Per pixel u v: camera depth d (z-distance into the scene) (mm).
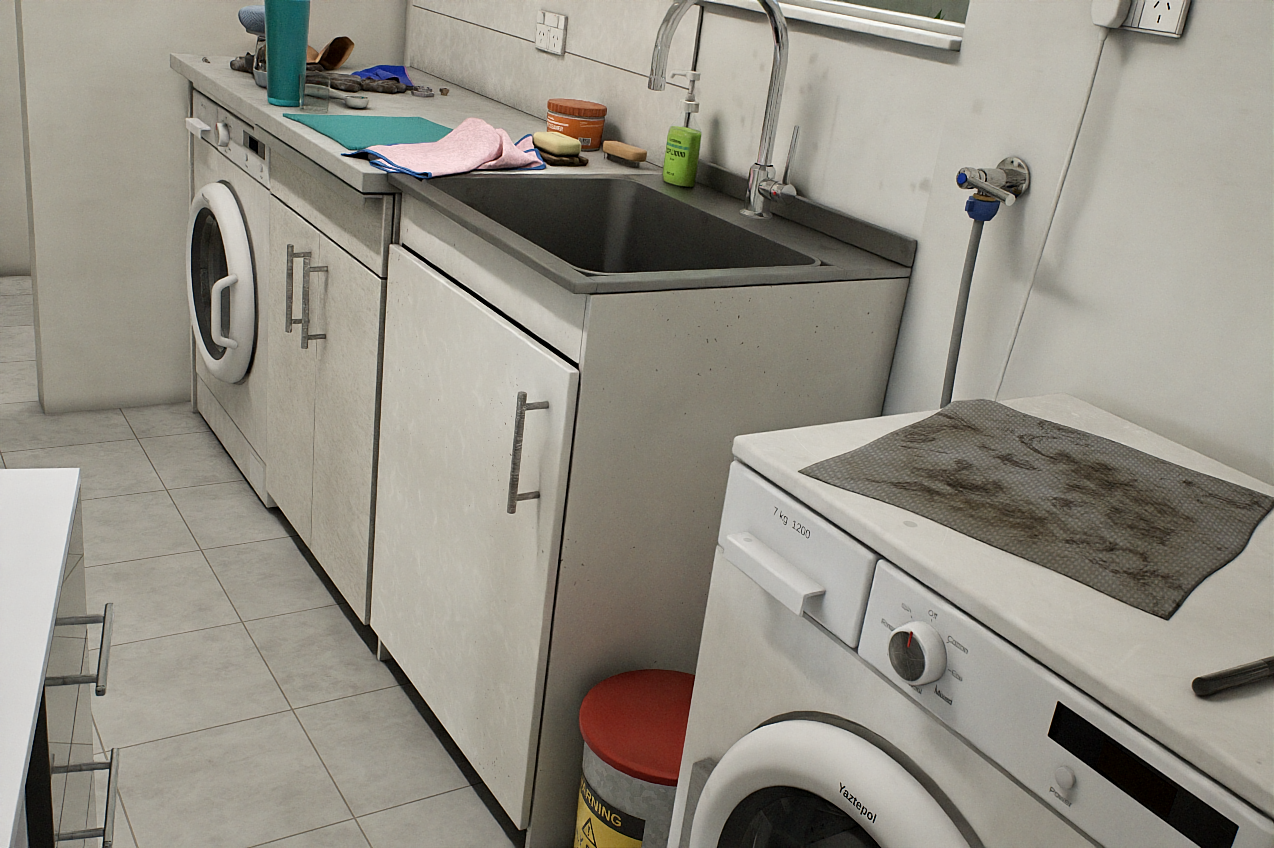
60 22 2785
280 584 2486
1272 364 1350
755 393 1712
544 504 1625
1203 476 1280
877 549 1071
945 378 1682
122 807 1847
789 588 1133
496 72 2785
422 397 1934
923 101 1736
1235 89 1354
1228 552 1110
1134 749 867
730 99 2101
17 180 3952
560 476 1587
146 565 2490
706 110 2161
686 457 1689
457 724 1949
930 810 1023
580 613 1694
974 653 985
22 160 3938
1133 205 1474
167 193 3048
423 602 2017
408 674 2108
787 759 1134
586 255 2147
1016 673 951
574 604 1682
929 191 1744
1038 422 1373
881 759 1070
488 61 2813
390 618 2154
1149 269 1465
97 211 2978
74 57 2827
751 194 1952
